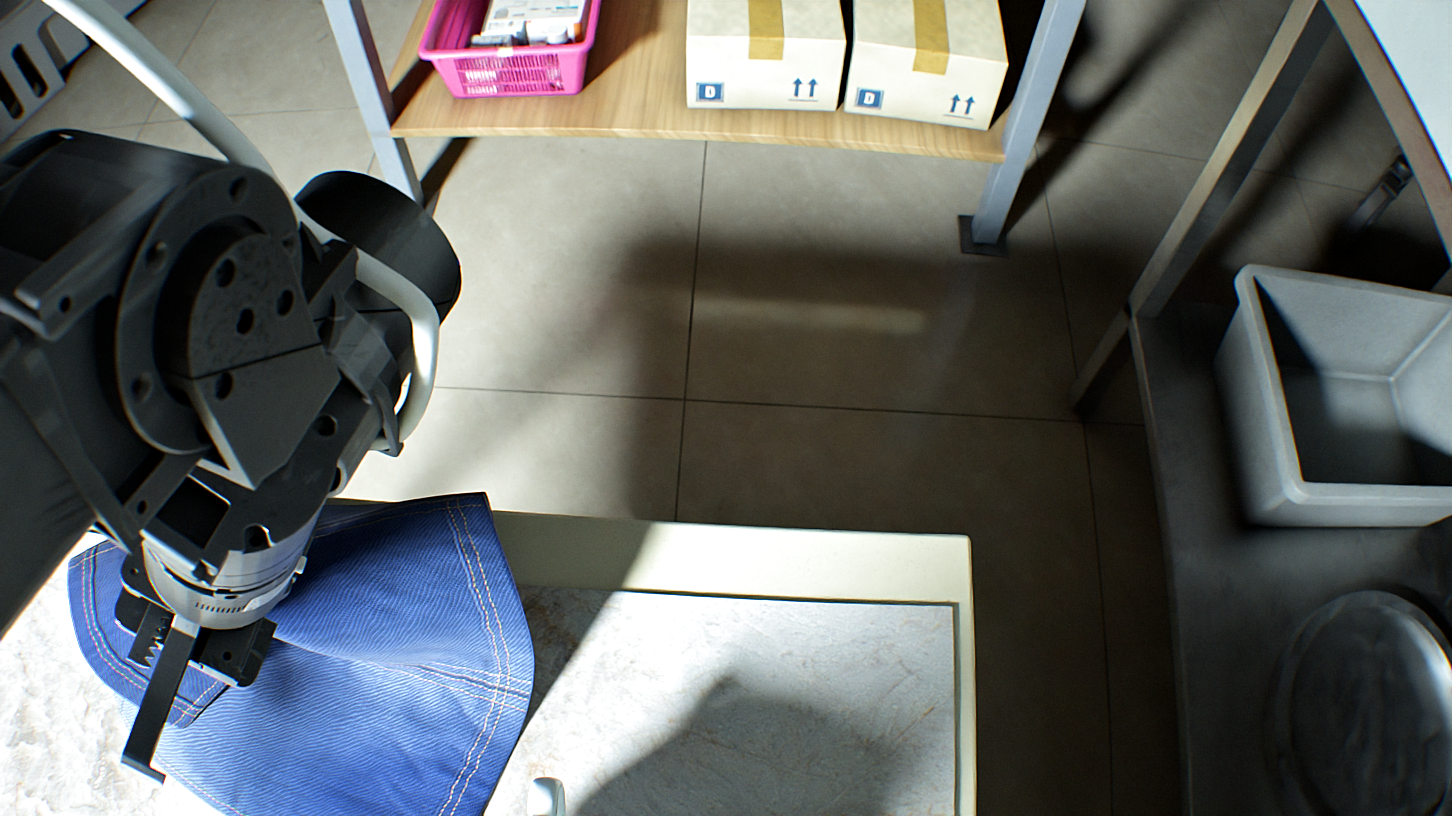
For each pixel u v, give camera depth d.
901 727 0.456
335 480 0.257
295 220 0.189
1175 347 1.136
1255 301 0.967
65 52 1.726
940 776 0.444
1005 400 1.398
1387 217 1.633
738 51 1.266
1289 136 1.721
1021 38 1.801
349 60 1.214
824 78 1.311
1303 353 1.096
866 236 1.535
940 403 1.393
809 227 1.540
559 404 1.379
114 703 0.441
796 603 0.486
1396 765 0.872
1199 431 1.080
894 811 0.435
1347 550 1.005
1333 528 1.019
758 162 1.605
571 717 0.455
